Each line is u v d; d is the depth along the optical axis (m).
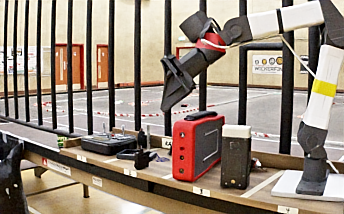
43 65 15.224
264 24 0.824
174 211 1.448
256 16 0.821
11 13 13.682
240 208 1.219
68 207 3.064
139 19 1.406
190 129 0.918
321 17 0.791
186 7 20.752
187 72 0.842
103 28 17.770
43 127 1.902
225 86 19.150
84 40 16.909
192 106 10.568
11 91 14.019
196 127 0.944
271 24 0.823
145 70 20.385
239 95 1.153
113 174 1.615
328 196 0.762
